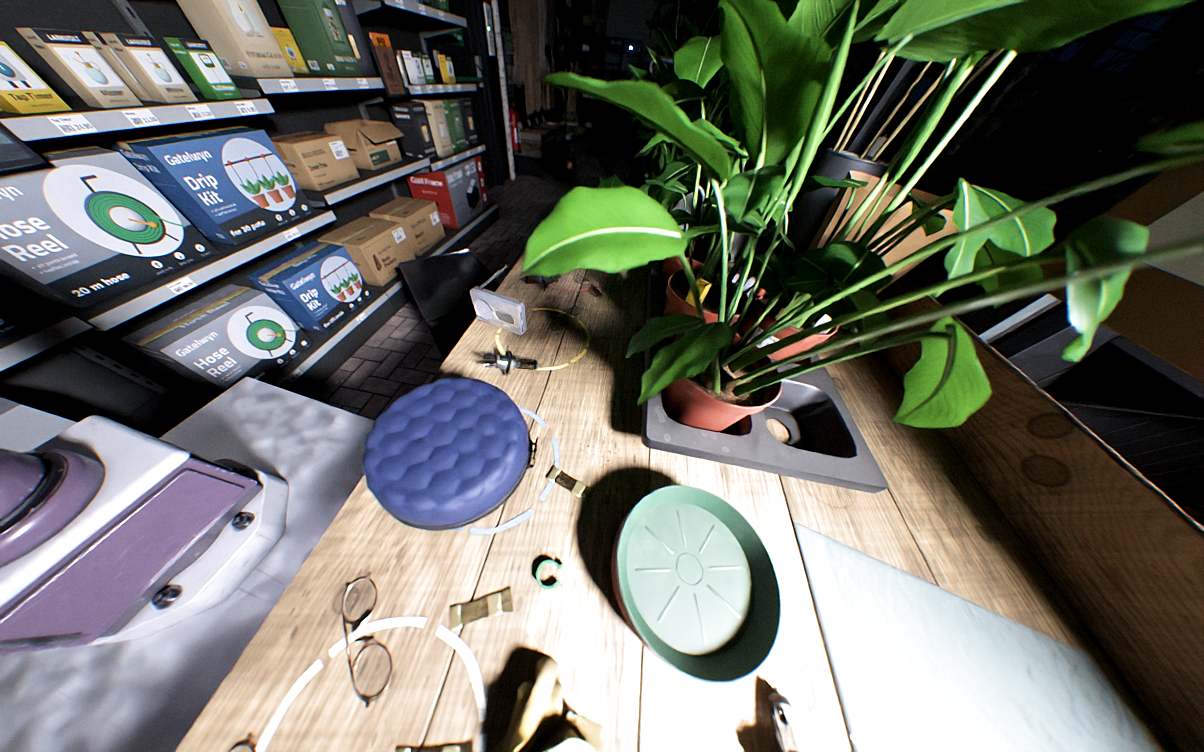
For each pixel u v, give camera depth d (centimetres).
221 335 94.8
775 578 23.5
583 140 642.4
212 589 31.9
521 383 41.2
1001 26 17.0
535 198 335.0
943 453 40.5
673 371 19.2
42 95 56.9
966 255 22.8
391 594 24.2
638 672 22.5
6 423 58.9
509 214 293.0
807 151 20.5
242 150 91.4
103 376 90.0
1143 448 70.7
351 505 28.4
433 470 24.0
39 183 59.4
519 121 374.8
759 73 21.0
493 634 23.2
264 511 37.2
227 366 98.4
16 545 21.0
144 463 27.4
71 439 28.1
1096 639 26.2
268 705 19.1
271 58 92.6
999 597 28.3
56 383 81.3
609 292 59.8
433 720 19.7
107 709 27.0
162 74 72.0
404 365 144.4
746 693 22.1
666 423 32.4
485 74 273.6
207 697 28.5
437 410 27.7
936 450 40.8
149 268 78.3
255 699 19.2
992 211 22.9
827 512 32.9
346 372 137.8
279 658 20.7
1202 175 25.6
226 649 31.0
